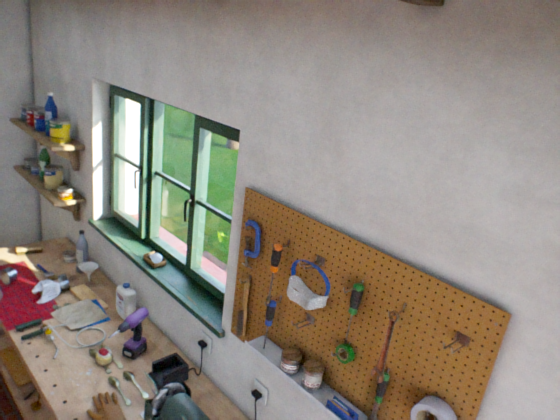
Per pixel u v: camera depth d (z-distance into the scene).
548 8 0.989
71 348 2.335
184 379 2.208
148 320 2.631
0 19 3.259
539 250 1.074
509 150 1.089
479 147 1.140
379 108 1.331
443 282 1.241
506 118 1.084
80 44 2.787
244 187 1.838
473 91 1.130
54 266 3.054
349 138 1.425
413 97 1.249
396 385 1.406
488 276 1.171
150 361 2.318
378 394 1.423
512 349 1.154
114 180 2.952
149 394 2.113
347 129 1.426
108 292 2.847
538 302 1.092
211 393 2.166
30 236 3.900
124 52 2.398
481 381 1.203
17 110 3.520
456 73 1.154
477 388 1.214
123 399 2.066
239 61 1.748
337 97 1.435
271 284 1.668
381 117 1.331
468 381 1.230
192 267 2.425
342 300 1.516
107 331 2.495
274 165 1.691
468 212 1.184
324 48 1.444
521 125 1.062
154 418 1.802
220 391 2.185
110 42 2.497
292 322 1.587
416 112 1.249
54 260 3.127
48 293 2.679
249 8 1.665
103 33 2.542
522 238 1.097
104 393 2.085
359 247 1.431
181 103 2.079
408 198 1.306
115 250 2.861
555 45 0.990
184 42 1.992
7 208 3.704
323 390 1.598
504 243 1.130
